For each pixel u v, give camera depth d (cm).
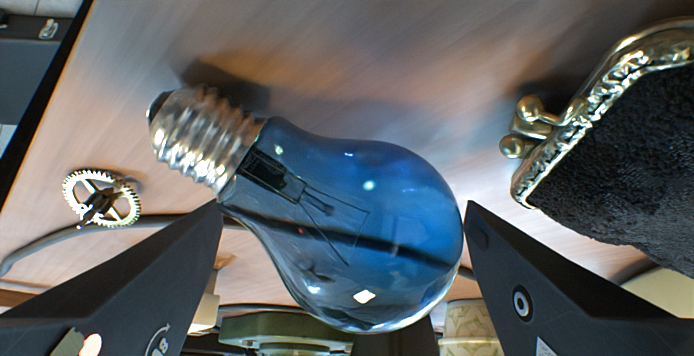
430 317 44.2
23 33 130.8
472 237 11.9
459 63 10.3
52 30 131.6
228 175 10.4
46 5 131.6
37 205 19.9
